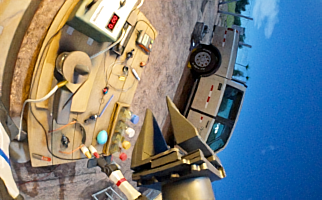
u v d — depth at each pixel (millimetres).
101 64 486
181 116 117
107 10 274
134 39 603
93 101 509
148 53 753
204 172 88
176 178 90
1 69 126
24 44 349
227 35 2768
